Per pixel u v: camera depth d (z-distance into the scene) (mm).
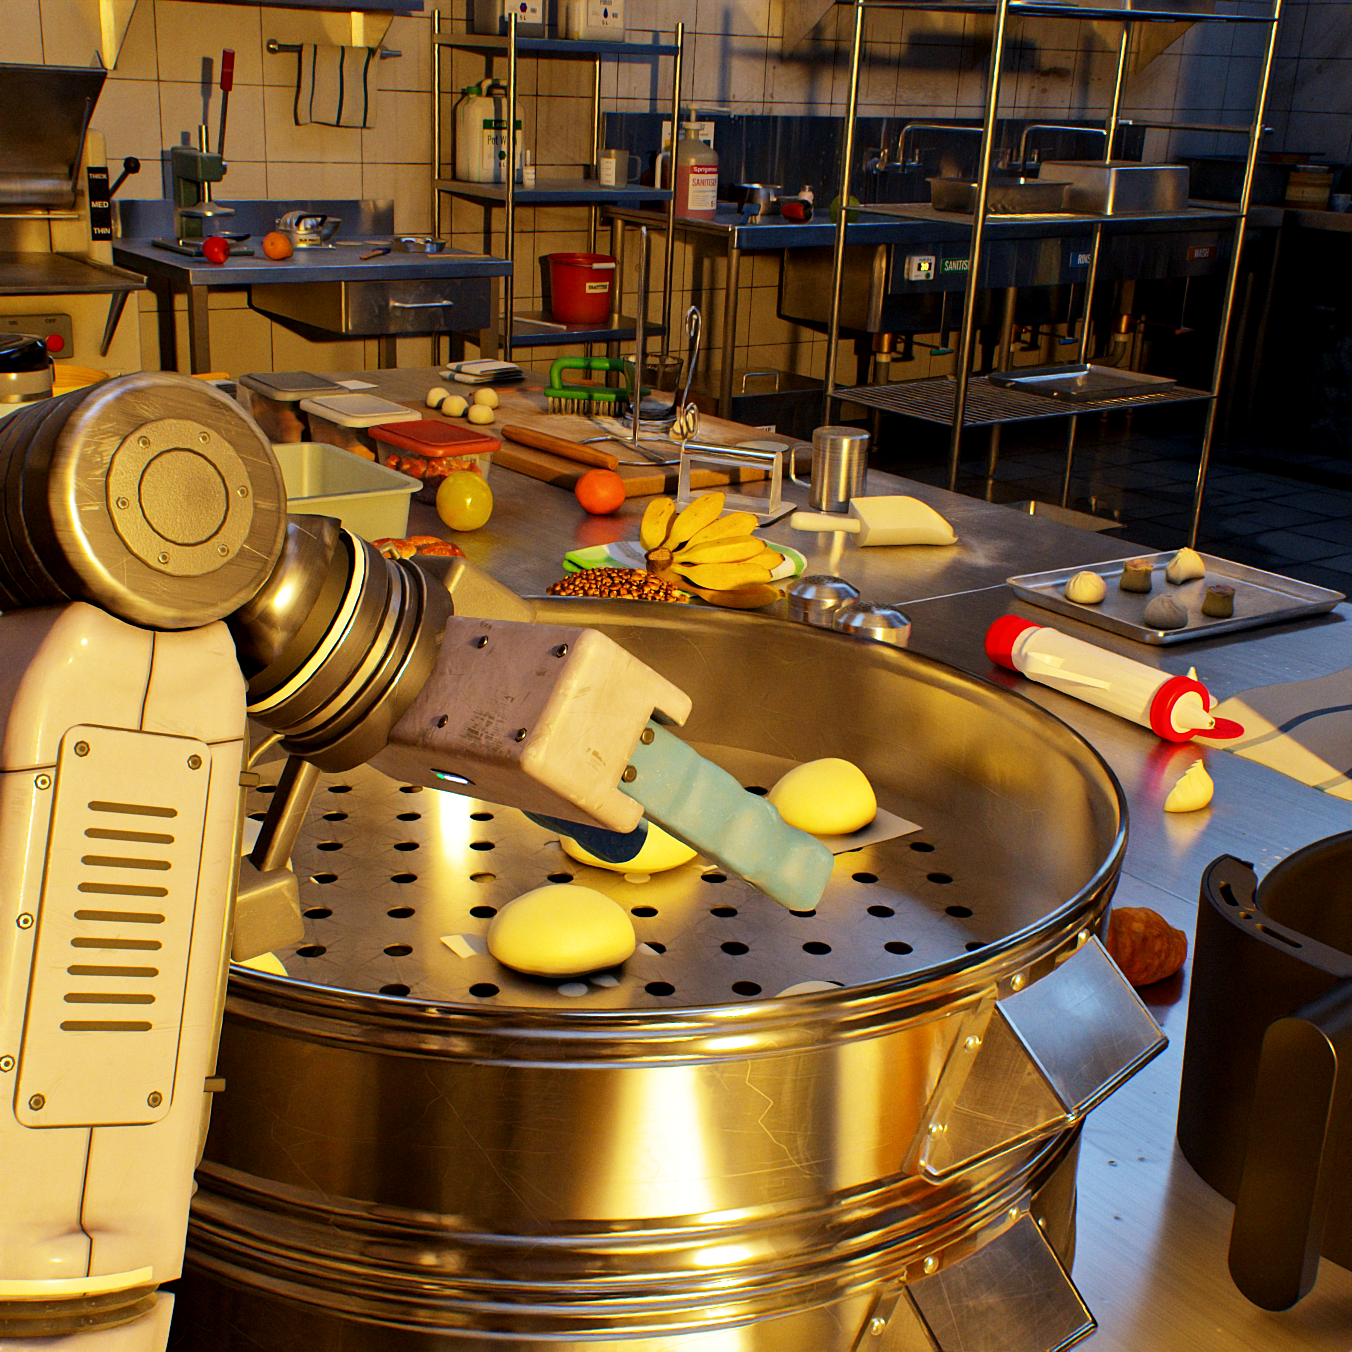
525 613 586
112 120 4961
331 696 537
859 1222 706
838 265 4234
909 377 6978
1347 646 1924
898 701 1070
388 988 1022
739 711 1134
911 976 678
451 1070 651
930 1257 731
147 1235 486
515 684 509
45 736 474
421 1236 675
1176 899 1316
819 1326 713
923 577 2112
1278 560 5527
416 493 2353
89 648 481
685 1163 669
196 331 4580
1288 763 1584
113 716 486
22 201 4483
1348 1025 828
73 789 477
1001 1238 763
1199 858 1387
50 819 474
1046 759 967
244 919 549
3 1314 462
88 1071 478
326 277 4704
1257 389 7210
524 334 5394
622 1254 677
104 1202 482
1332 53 7496
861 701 1089
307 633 527
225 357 5332
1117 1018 748
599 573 1592
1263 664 1853
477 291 4989
